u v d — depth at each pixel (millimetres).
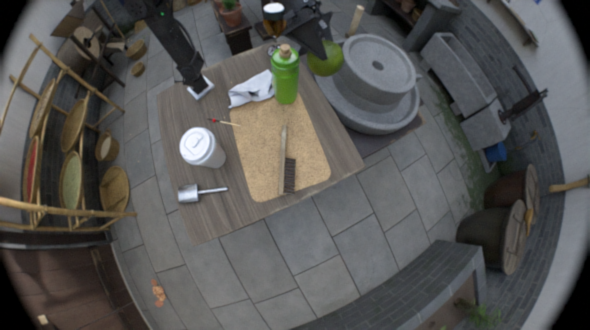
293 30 244
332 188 1208
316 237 1122
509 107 933
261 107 545
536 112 600
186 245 1068
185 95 559
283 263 1071
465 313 551
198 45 1542
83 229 714
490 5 568
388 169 1252
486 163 1241
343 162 512
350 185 1216
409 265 1037
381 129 575
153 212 1112
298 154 510
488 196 1119
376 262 1076
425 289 702
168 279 982
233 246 1088
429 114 1400
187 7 1799
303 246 1104
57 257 352
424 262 952
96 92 904
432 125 1371
